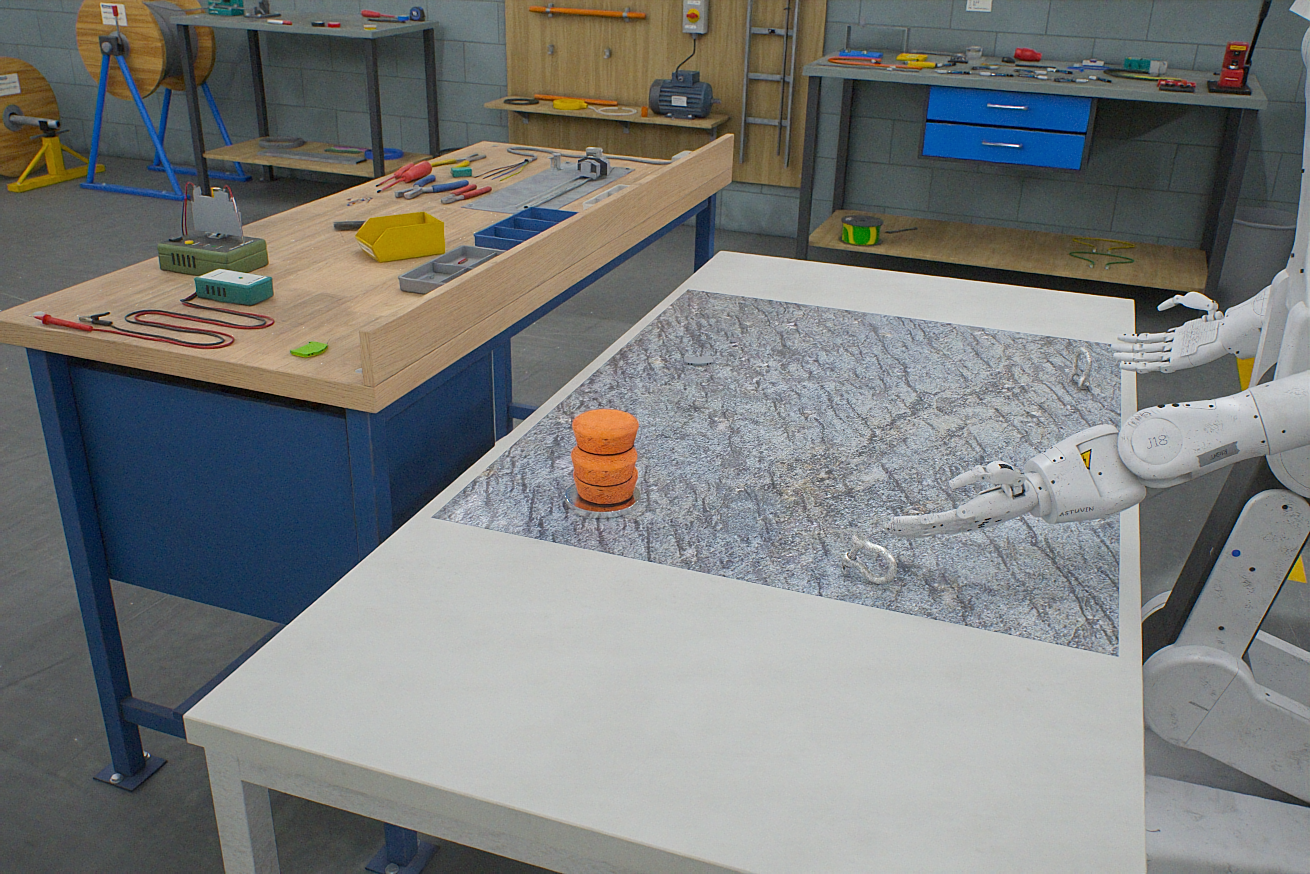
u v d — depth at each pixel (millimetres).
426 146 6358
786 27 5387
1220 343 1789
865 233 5033
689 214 2863
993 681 1242
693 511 1564
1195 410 1357
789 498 1604
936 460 1722
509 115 6095
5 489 3267
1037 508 1410
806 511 1571
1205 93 4327
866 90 5430
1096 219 5288
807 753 1131
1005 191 5382
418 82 6229
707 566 1438
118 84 6160
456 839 1112
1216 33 4848
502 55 6002
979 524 1414
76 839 2090
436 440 2025
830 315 2302
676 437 1773
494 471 1657
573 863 1072
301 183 6631
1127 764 1127
